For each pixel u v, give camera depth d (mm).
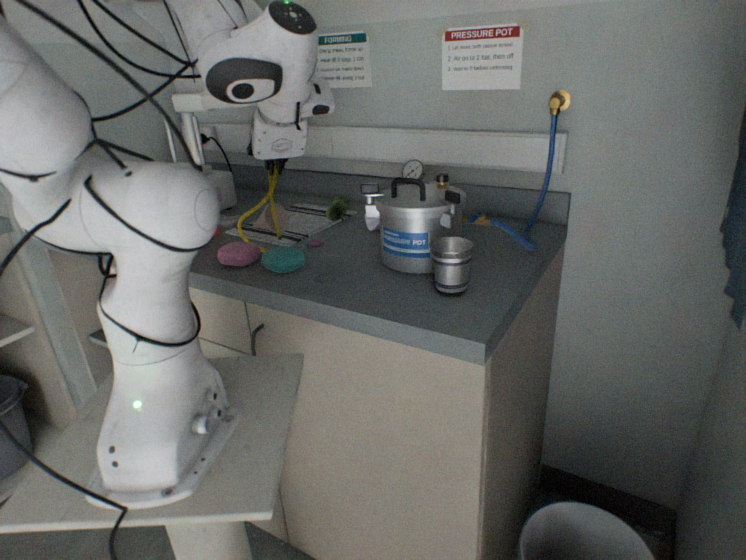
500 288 865
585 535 1072
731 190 720
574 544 1090
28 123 430
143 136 1587
